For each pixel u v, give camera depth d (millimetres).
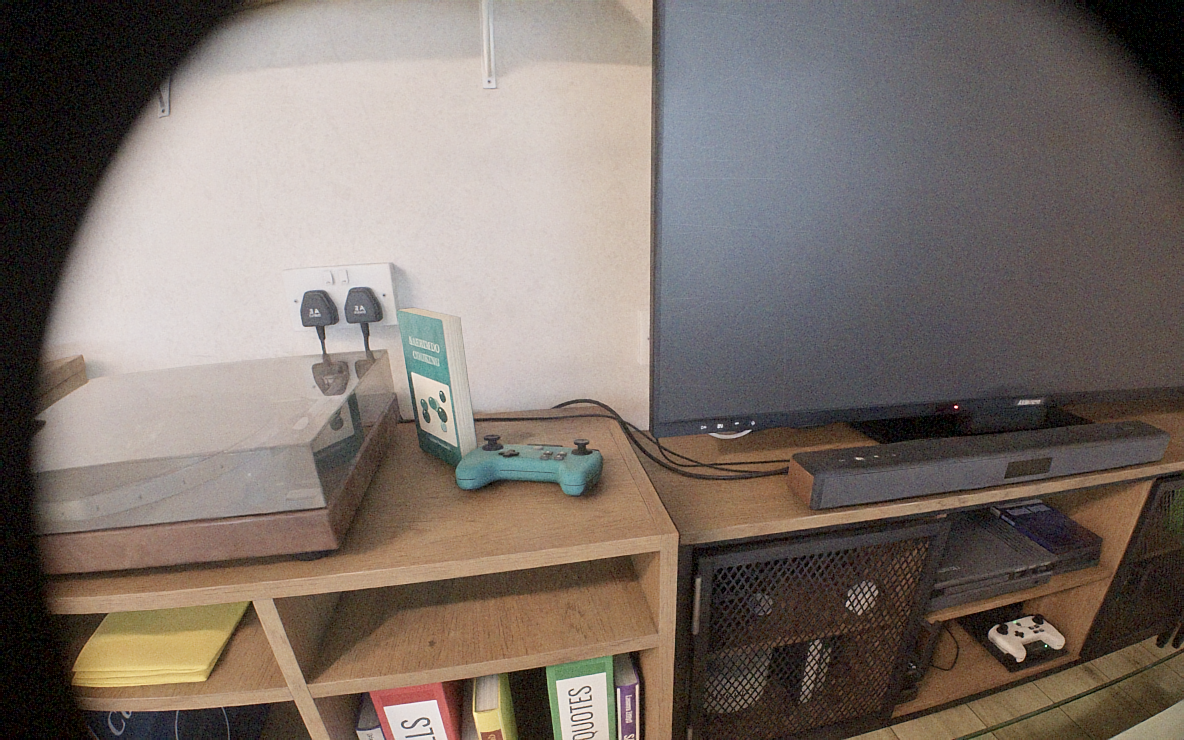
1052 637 1060
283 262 712
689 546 672
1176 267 843
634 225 817
